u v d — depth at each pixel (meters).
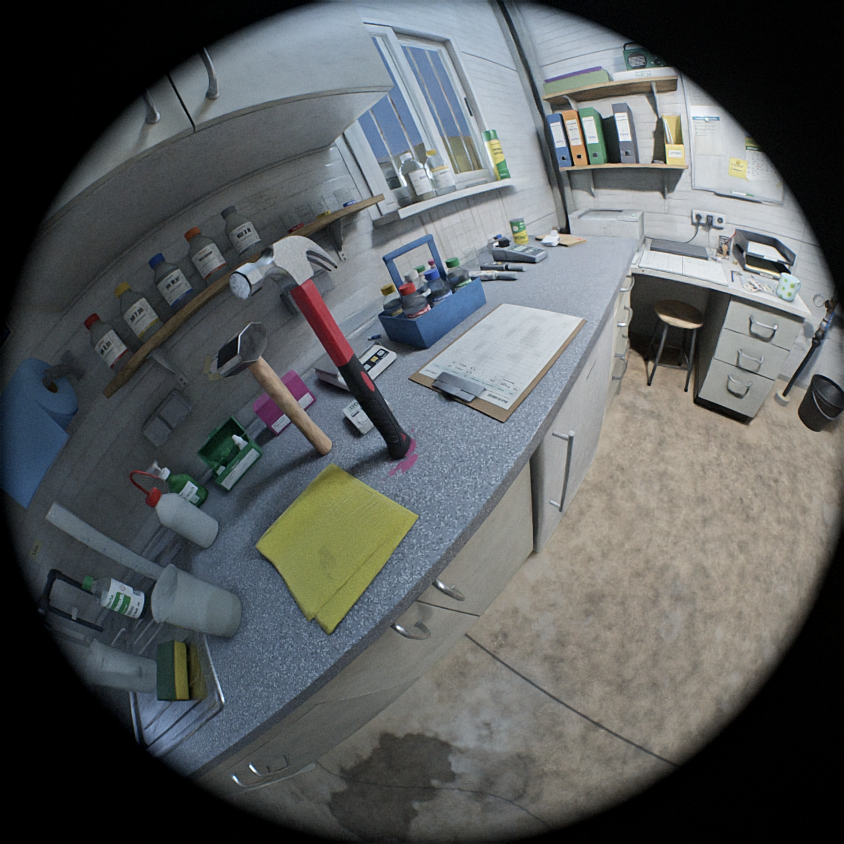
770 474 0.623
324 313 0.264
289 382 0.560
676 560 0.699
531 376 0.423
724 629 0.418
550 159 1.081
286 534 0.361
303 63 0.168
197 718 0.161
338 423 0.526
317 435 0.451
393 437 0.387
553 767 0.367
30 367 0.149
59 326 0.216
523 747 0.462
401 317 0.606
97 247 0.193
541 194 1.187
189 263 0.401
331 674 0.228
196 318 0.462
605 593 0.766
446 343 0.585
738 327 0.630
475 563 0.485
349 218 0.624
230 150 0.256
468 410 0.427
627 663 0.544
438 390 0.481
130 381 0.383
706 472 0.838
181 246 0.370
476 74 0.583
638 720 0.374
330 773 0.479
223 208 0.398
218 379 0.549
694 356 1.258
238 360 0.288
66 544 0.272
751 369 0.661
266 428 0.633
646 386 1.298
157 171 0.171
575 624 0.736
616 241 0.756
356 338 0.789
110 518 0.381
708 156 0.470
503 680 0.682
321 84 0.209
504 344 0.506
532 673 0.666
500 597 0.928
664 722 0.319
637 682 0.477
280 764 0.307
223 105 0.149
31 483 0.150
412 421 0.455
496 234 1.049
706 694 0.303
